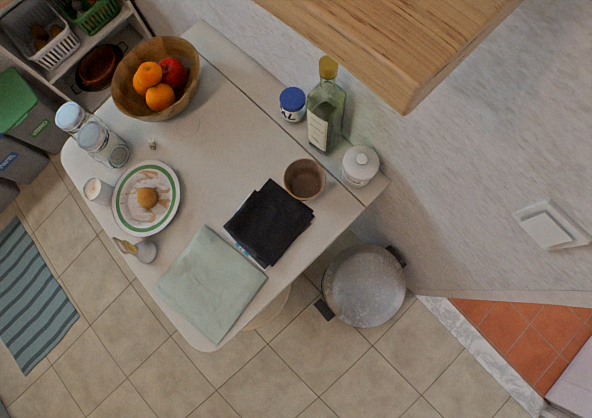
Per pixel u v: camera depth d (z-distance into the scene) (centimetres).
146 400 136.4
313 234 71.1
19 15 129.3
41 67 134.0
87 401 137.9
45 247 156.0
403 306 137.3
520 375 126.1
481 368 128.5
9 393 141.2
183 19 100.8
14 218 160.7
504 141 35.7
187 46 75.0
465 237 62.2
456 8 10.9
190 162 76.8
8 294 151.9
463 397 126.6
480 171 43.8
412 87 10.5
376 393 130.5
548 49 24.0
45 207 160.9
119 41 170.7
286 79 75.9
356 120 64.3
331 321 138.5
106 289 148.7
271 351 137.7
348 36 11.0
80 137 65.9
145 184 76.1
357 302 99.6
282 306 97.8
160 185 75.7
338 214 71.6
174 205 73.0
